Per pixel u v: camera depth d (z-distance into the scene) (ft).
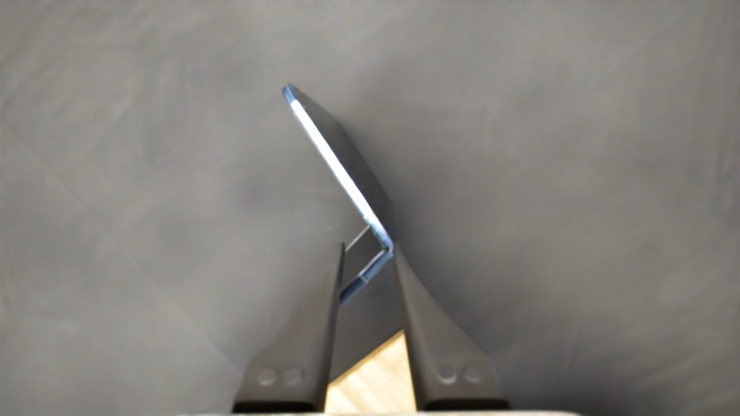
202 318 0.902
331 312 0.330
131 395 0.967
